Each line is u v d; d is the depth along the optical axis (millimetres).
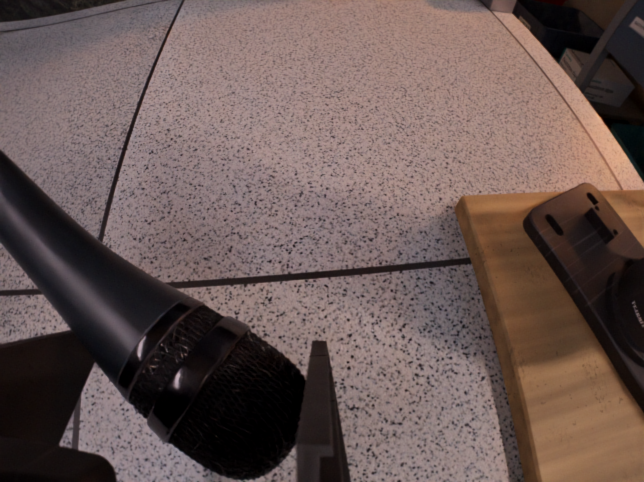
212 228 213
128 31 345
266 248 208
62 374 91
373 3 379
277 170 238
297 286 197
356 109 272
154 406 86
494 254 192
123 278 101
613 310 159
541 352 164
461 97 288
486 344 182
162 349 91
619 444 138
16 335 170
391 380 172
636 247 187
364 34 336
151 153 244
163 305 99
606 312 164
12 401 70
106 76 298
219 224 215
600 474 131
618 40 785
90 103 276
